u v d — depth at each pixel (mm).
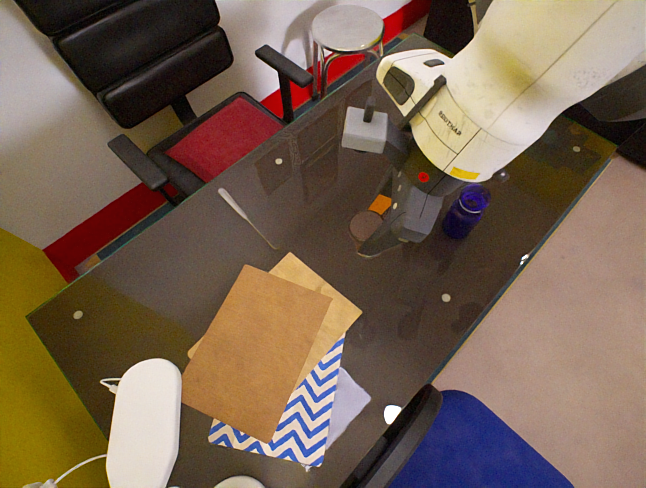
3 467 508
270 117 1301
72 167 1250
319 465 567
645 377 1335
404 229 320
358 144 292
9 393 632
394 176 358
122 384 354
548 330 1413
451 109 243
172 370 360
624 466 1212
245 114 1187
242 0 1307
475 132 240
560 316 1437
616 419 1275
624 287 1488
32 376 723
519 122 228
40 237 1335
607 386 1322
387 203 422
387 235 354
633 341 1392
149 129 1374
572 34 180
